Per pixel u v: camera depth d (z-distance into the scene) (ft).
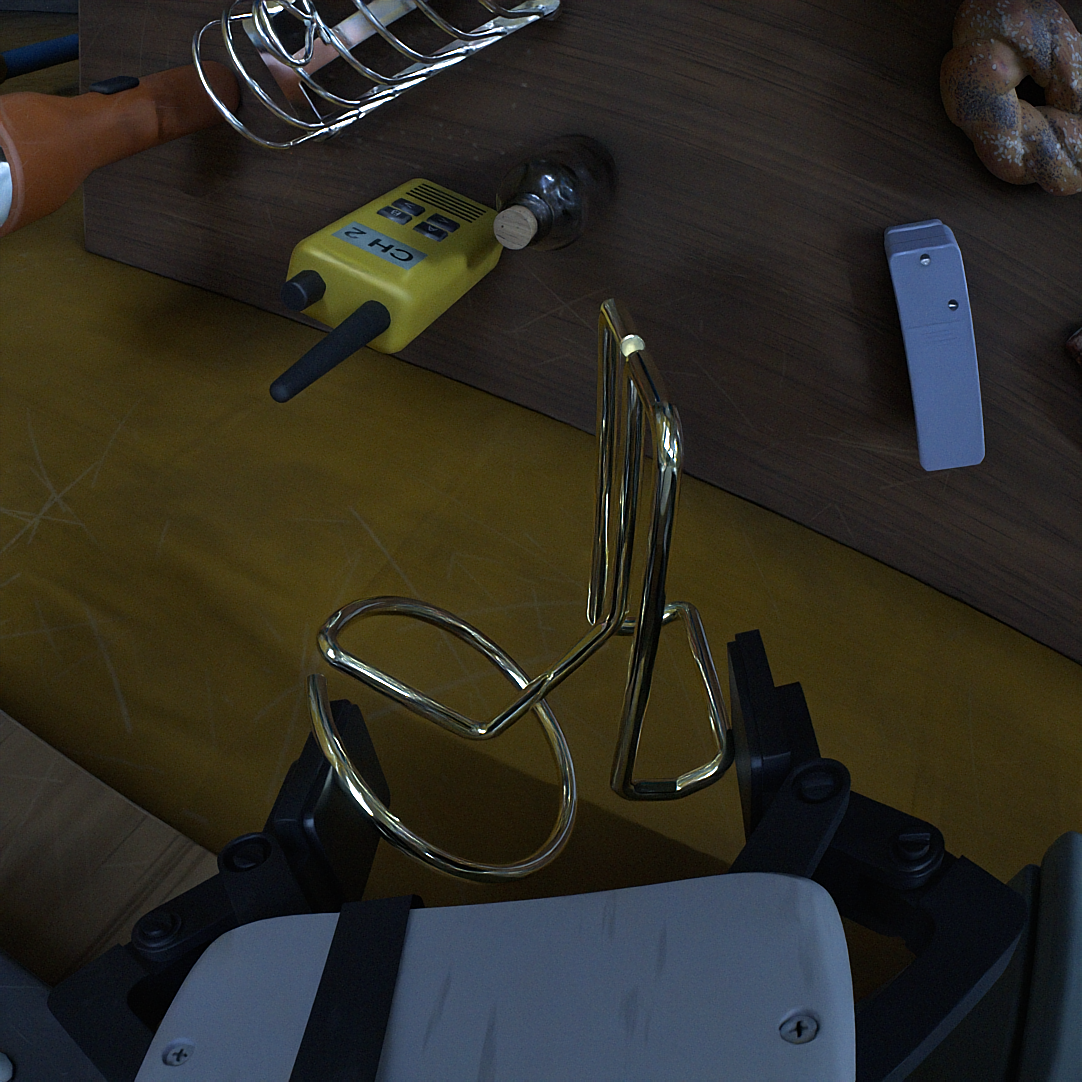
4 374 1.529
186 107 1.389
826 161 0.999
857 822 0.352
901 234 0.884
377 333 1.113
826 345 1.133
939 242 0.817
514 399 1.519
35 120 1.117
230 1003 0.360
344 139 1.442
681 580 1.193
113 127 1.266
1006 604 1.087
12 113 1.099
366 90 1.369
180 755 0.946
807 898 0.292
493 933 0.352
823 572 1.211
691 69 1.053
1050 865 0.329
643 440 0.490
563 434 1.465
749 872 0.326
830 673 1.046
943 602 1.154
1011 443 0.985
